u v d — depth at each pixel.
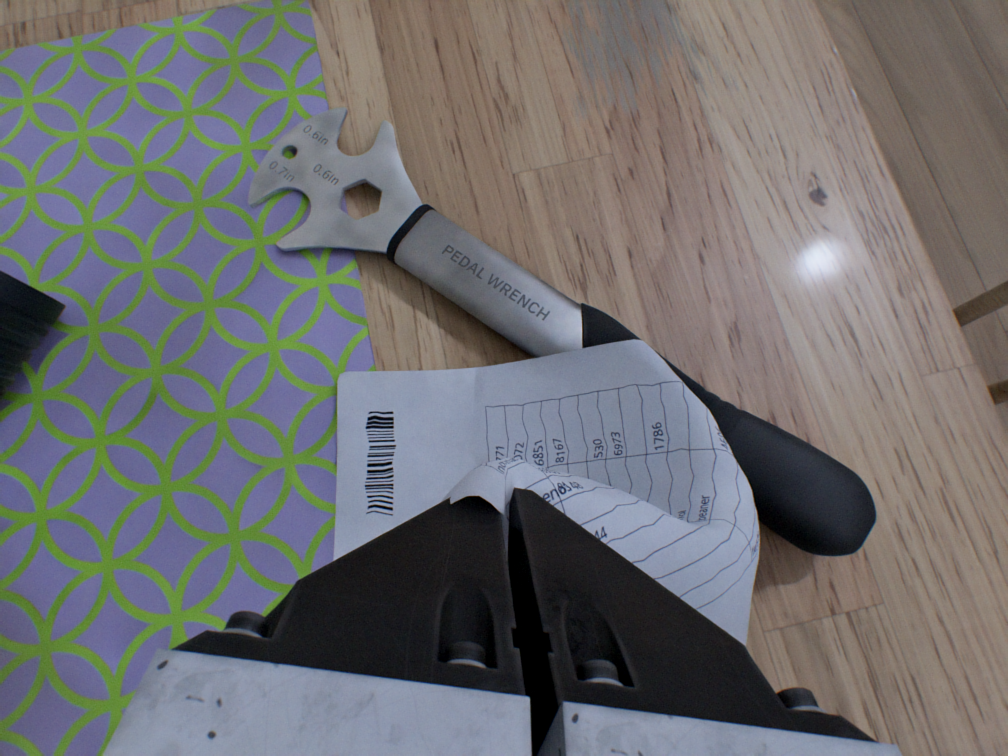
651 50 0.267
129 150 0.255
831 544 0.191
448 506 0.121
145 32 0.270
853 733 0.079
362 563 0.096
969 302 0.450
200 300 0.237
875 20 1.161
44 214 0.248
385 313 0.238
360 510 0.215
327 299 0.236
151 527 0.215
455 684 0.074
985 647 0.204
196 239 0.244
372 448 0.220
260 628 0.078
